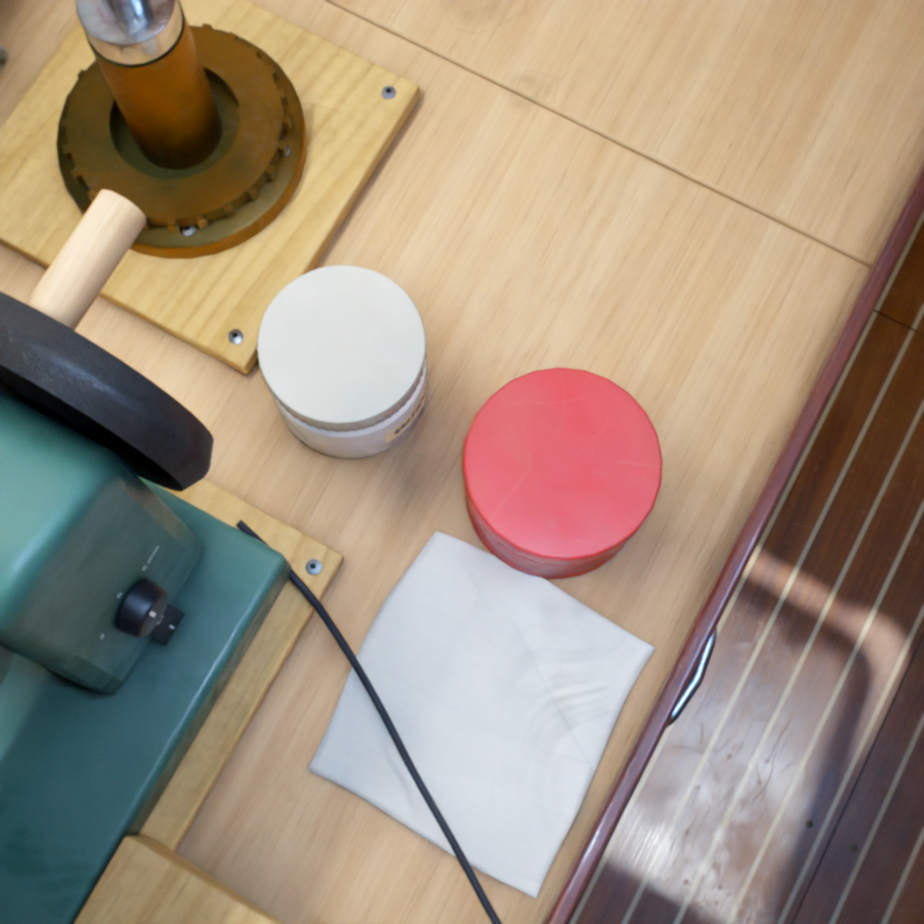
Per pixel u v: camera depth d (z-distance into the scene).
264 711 0.745
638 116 0.843
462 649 0.753
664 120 0.842
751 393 0.795
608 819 0.710
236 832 0.728
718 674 1.626
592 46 0.855
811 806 1.586
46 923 0.668
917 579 1.658
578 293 0.811
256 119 0.788
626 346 0.803
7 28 0.856
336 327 0.720
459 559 0.767
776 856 1.571
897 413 1.714
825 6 0.864
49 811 0.682
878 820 1.583
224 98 0.806
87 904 0.670
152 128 0.745
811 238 0.824
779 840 1.576
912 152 0.838
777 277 0.815
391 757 0.737
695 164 0.834
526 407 0.714
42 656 0.563
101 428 0.554
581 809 0.732
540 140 0.838
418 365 0.715
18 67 0.849
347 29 0.857
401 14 0.861
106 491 0.530
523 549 0.694
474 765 0.736
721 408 0.793
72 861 0.676
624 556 0.769
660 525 0.774
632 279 0.814
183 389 0.794
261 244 0.802
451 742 0.739
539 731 0.741
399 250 0.818
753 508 0.757
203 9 0.843
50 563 0.512
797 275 0.815
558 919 0.697
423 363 0.724
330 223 0.806
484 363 0.799
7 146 0.818
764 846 1.574
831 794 1.590
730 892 1.560
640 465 0.706
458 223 0.823
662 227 0.823
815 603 1.649
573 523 0.697
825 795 1.590
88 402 0.506
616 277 0.814
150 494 0.590
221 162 0.781
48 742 0.691
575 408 0.714
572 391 0.716
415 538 0.771
